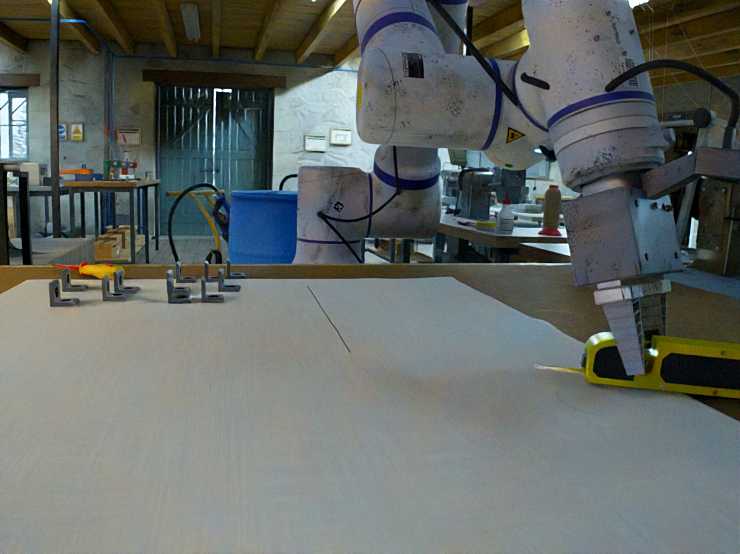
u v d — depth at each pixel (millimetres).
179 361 511
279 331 621
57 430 355
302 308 742
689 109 8119
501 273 1105
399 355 560
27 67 7344
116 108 7802
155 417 389
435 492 311
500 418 416
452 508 296
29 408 383
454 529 276
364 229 1339
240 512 282
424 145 598
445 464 342
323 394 450
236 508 286
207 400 426
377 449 359
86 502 277
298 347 572
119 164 5149
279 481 315
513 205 5000
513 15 5628
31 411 379
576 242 464
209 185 2554
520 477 329
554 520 284
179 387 448
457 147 604
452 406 437
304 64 8432
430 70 552
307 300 791
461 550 259
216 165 8728
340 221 1241
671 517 283
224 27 6982
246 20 6644
